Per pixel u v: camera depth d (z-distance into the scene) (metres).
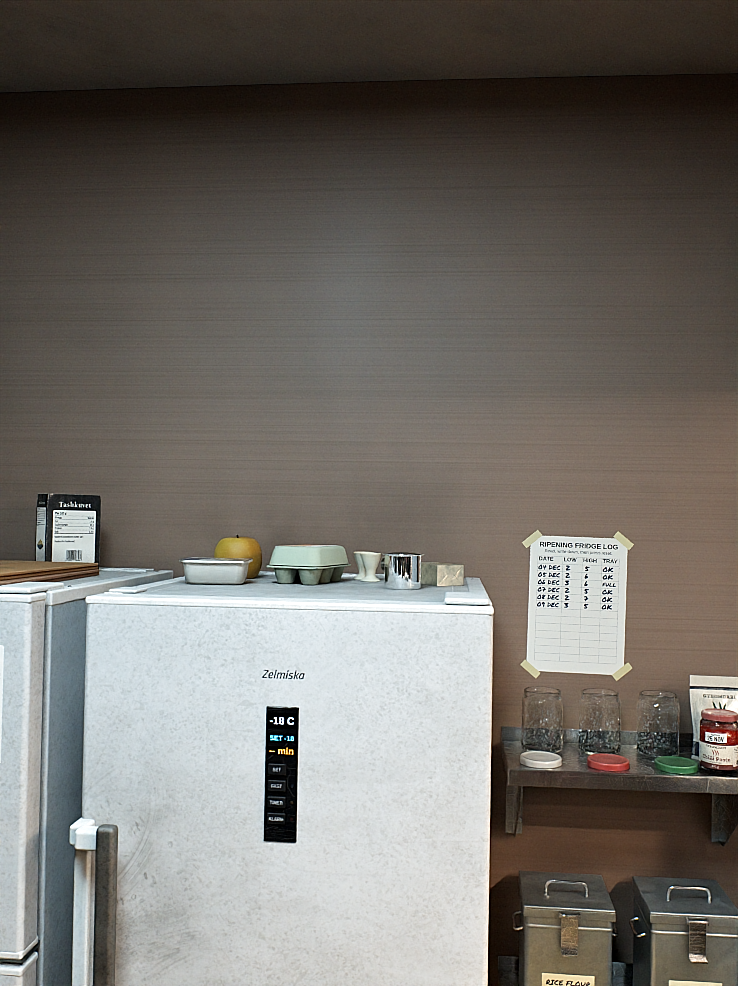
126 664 1.268
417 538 1.927
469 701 1.224
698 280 1.893
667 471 1.885
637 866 1.863
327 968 1.229
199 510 1.972
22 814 1.266
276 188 1.981
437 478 1.928
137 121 2.015
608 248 1.912
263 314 1.974
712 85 1.904
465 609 1.229
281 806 1.237
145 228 2.005
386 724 1.233
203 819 1.251
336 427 1.951
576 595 1.893
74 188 2.023
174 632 1.264
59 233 2.022
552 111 1.933
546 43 1.799
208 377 1.980
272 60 1.887
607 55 1.840
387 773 1.231
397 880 1.225
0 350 2.025
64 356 2.011
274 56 1.870
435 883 1.220
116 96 2.022
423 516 1.928
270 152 1.985
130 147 2.014
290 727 1.242
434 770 1.225
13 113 2.042
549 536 1.902
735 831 1.848
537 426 1.913
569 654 1.890
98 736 1.269
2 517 2.011
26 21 1.747
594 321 1.910
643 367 1.897
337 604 1.245
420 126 1.957
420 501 1.929
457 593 1.328
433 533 1.924
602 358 1.905
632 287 1.905
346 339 1.956
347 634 1.242
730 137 1.897
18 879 1.262
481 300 1.932
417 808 1.226
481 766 1.220
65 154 2.028
